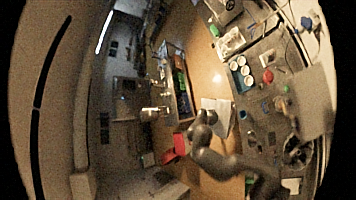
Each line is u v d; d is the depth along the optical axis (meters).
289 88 0.140
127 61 5.292
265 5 0.291
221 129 0.858
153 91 4.269
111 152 3.281
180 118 2.502
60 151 0.591
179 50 2.246
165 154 1.977
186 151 1.474
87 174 0.889
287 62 0.248
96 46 1.774
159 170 3.435
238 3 0.447
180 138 1.524
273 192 0.095
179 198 1.679
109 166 2.980
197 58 2.000
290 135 0.212
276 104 0.280
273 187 0.099
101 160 2.825
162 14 3.303
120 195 1.754
